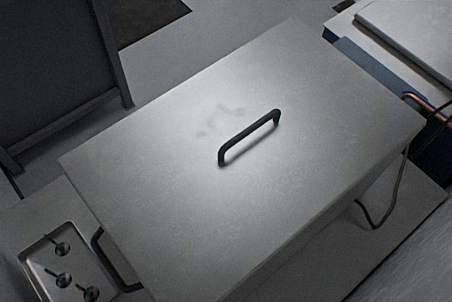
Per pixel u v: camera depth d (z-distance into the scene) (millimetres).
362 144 642
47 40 1538
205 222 573
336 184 607
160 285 529
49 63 1622
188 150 630
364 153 634
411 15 1190
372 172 656
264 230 569
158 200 588
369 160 628
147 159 621
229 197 593
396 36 1147
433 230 685
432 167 1182
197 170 613
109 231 563
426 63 1099
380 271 770
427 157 1175
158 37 2374
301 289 822
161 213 578
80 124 2064
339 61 728
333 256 857
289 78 706
